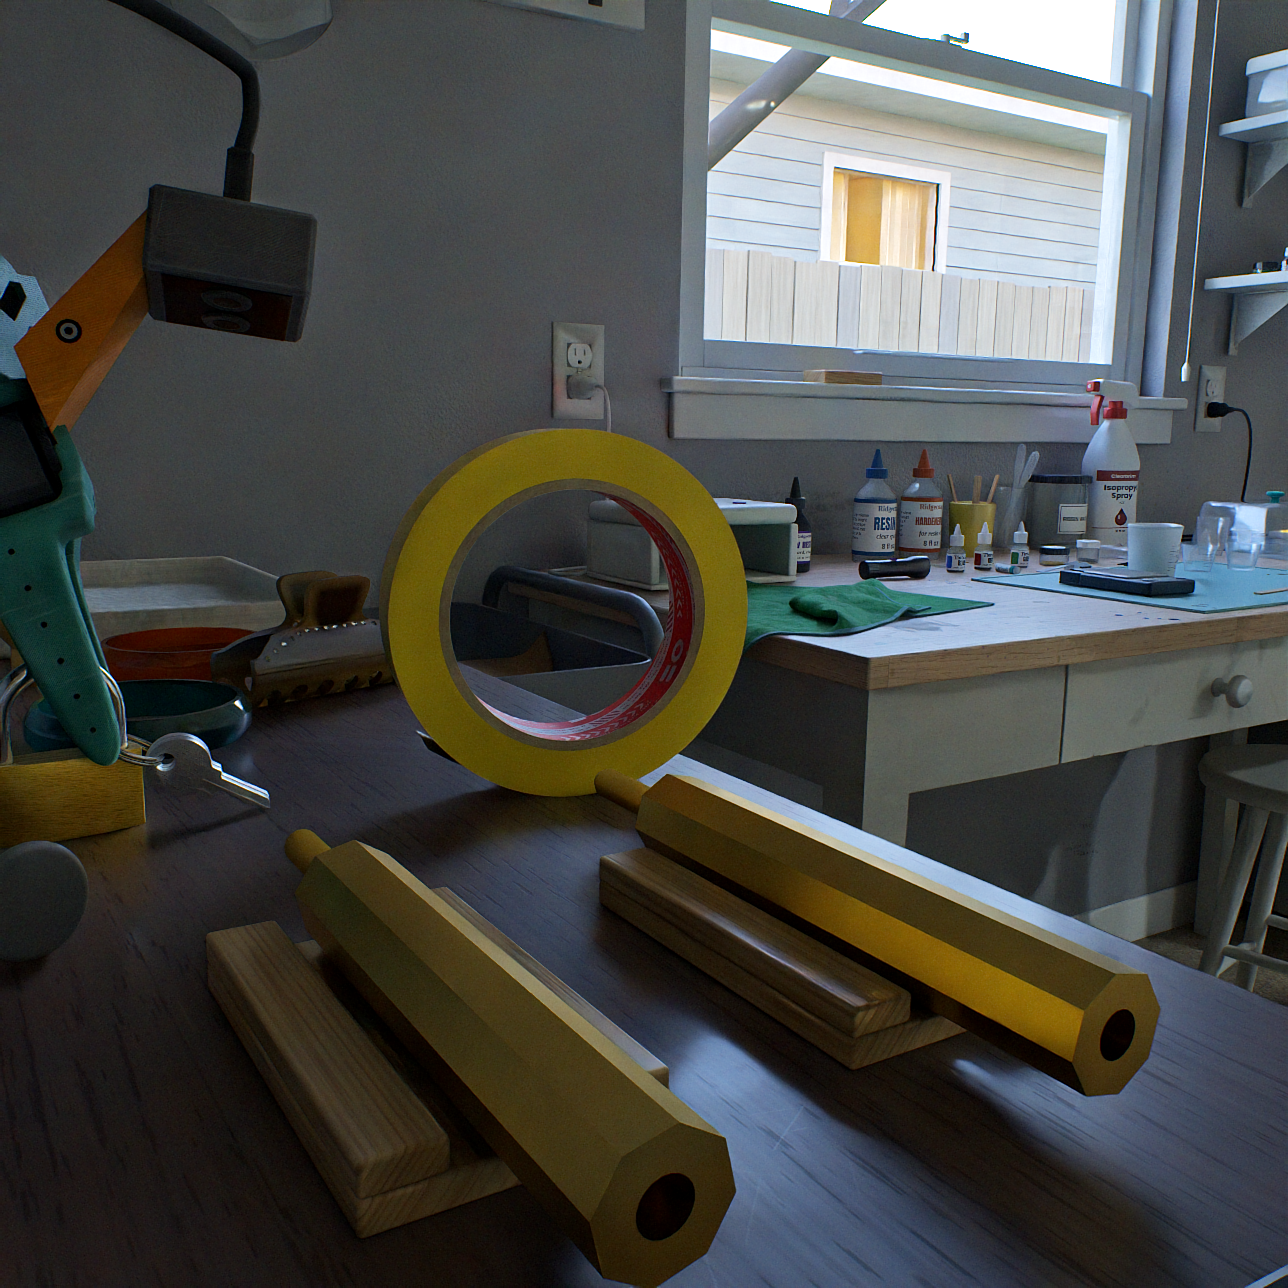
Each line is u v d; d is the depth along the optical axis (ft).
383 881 0.752
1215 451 7.219
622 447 1.184
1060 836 7.012
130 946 0.863
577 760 1.225
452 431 4.678
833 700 3.329
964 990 0.689
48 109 3.809
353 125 4.306
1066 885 7.111
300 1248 0.550
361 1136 0.569
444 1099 0.637
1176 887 7.663
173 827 1.118
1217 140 6.790
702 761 5.561
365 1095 0.603
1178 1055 0.734
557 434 1.162
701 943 0.837
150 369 4.080
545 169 4.713
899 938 0.734
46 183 3.837
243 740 1.428
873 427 5.735
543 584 4.180
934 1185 0.603
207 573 2.770
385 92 4.347
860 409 5.676
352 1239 0.556
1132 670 3.866
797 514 4.917
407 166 4.429
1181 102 6.652
